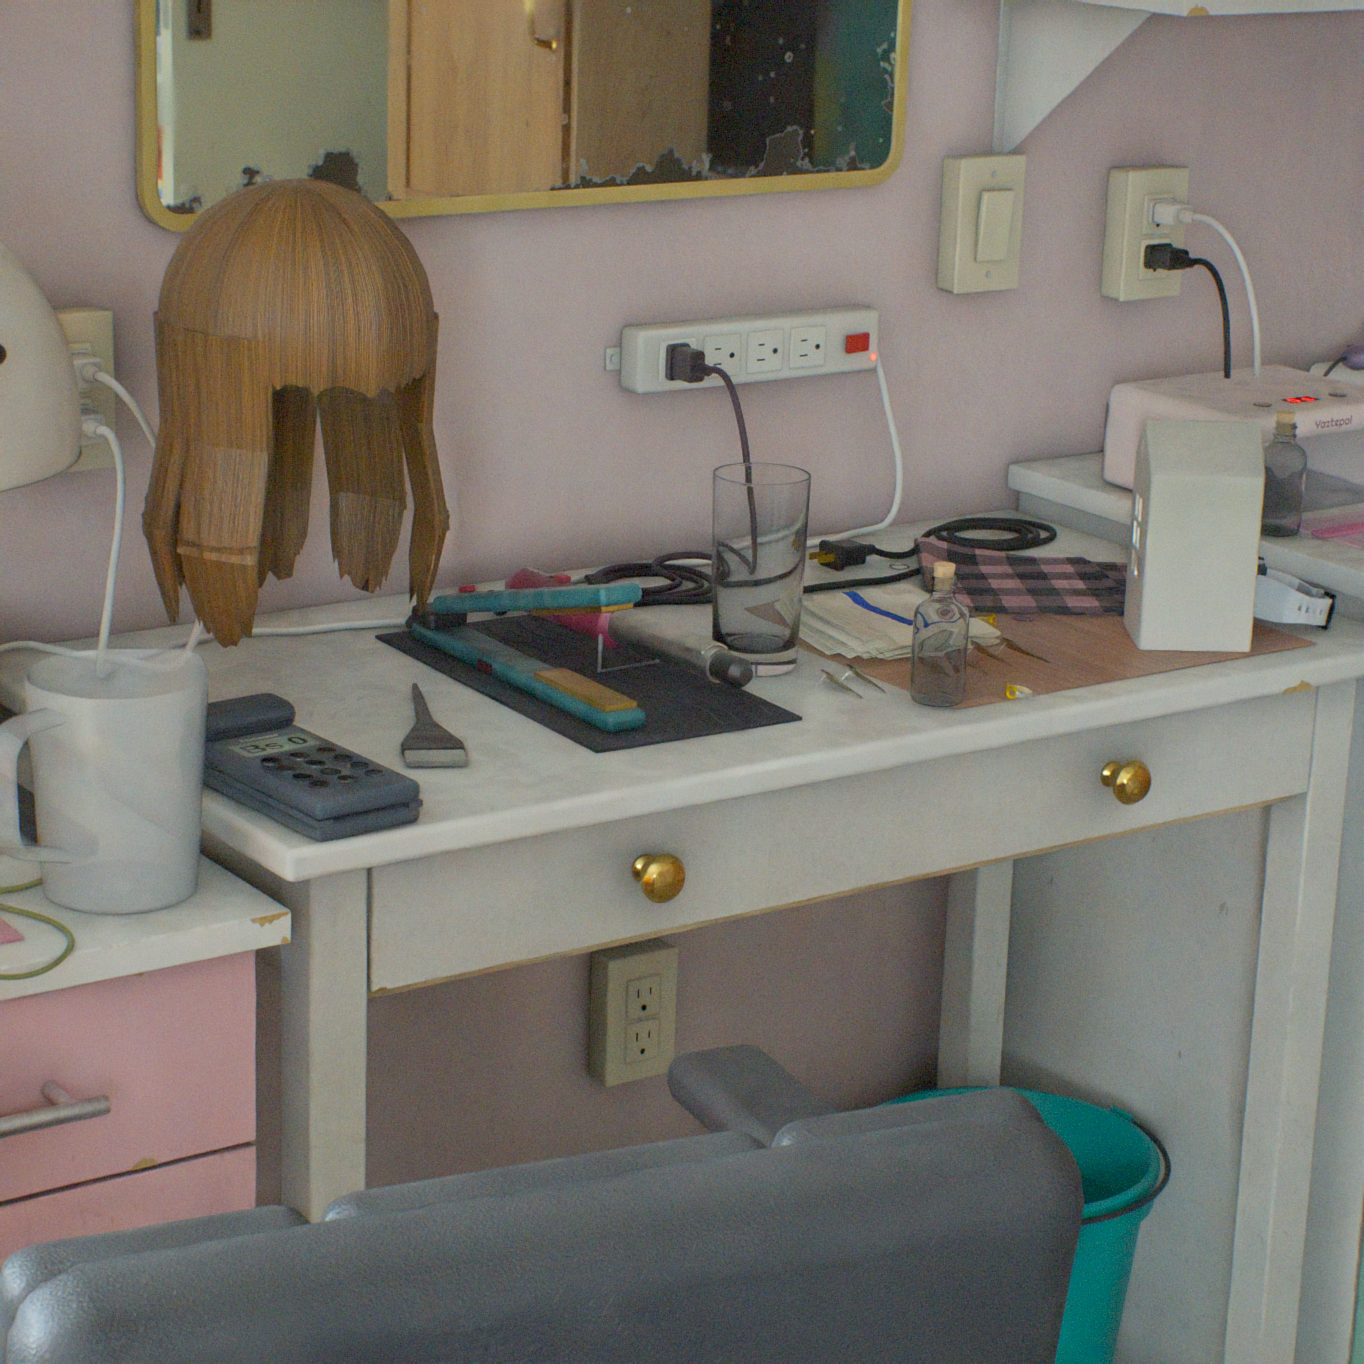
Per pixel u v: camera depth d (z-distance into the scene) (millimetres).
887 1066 3097
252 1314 1257
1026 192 2927
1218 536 2529
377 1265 1284
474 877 2184
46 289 2419
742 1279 1341
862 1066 3079
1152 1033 2954
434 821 2119
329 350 2201
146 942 2018
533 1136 2876
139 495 2504
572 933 2242
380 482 2394
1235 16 3016
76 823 2166
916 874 2410
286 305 2190
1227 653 2552
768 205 2771
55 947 1999
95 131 2411
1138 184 2959
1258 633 2610
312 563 2605
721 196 2741
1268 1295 2754
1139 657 2533
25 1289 1258
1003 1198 1389
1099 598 2680
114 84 2410
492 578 2706
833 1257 1358
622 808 2195
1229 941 2856
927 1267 1380
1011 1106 1437
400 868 2148
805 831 2338
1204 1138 2917
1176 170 2981
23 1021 2001
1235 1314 2785
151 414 2493
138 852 2164
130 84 2417
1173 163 3018
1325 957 2689
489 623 2560
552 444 2707
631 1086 2925
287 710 2199
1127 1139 2908
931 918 3082
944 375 2926
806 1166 1371
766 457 2836
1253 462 2523
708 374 2681
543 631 2543
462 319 2628
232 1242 1288
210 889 2102
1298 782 2619
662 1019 2886
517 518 2705
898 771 2374
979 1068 3048
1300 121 3096
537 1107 2871
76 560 2488
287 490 2412
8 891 2083
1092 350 3019
